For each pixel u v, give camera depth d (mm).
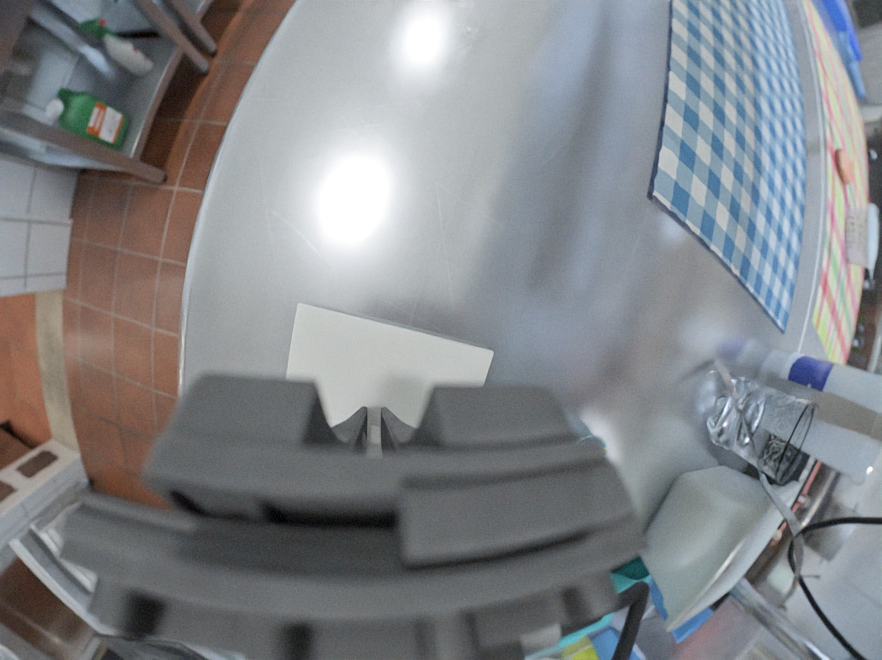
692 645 317
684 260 177
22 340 515
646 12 118
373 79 110
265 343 132
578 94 132
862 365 712
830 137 216
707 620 375
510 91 125
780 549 873
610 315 172
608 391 187
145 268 692
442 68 115
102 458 767
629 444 207
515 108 128
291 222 121
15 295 460
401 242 136
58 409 649
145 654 103
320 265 130
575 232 154
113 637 104
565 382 176
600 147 144
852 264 334
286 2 539
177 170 641
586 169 146
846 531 677
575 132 138
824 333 317
